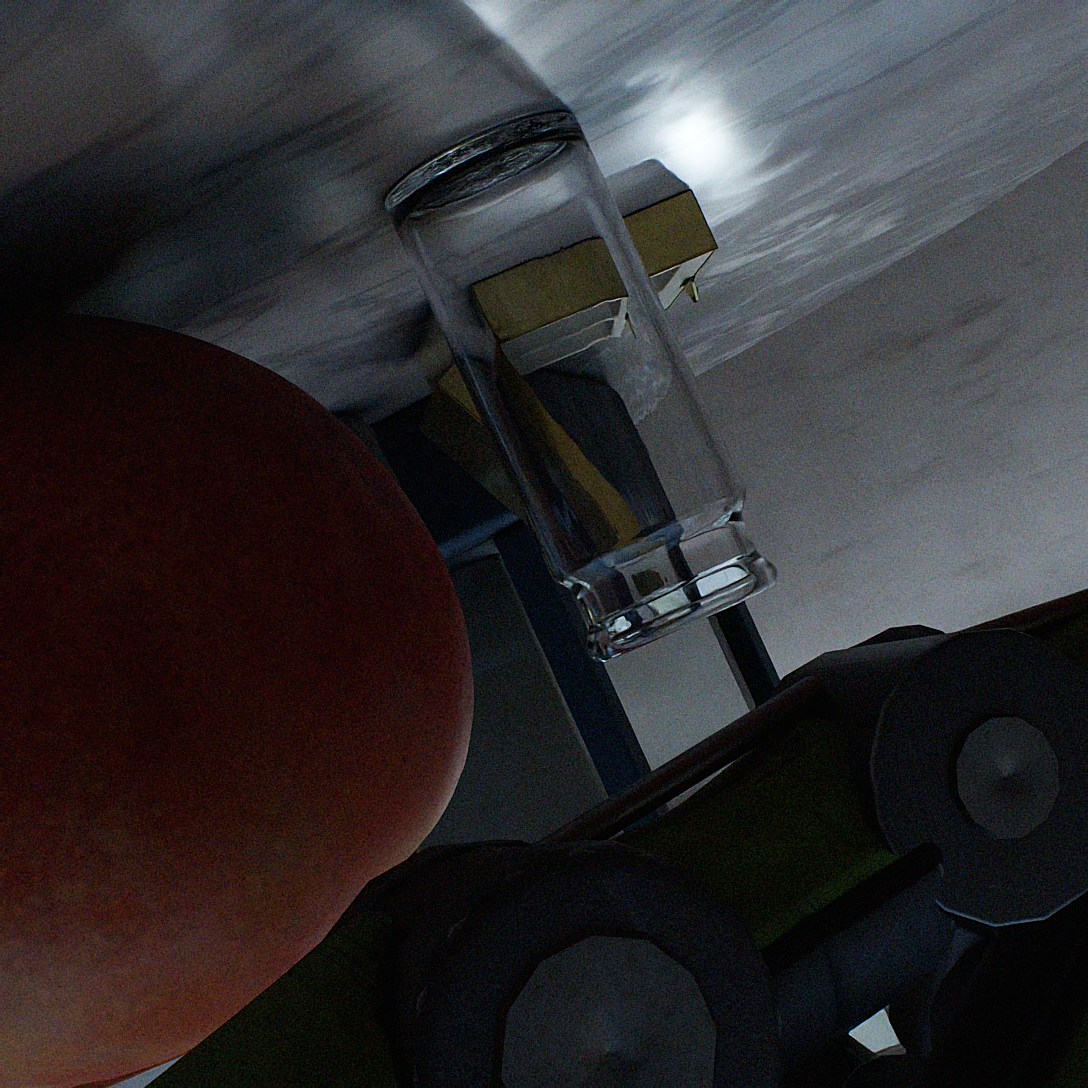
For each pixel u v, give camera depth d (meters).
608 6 0.241
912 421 1.460
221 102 0.215
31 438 0.218
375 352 0.385
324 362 0.373
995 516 1.451
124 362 0.226
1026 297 1.441
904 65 0.344
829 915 0.138
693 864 0.140
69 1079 0.225
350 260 0.306
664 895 0.133
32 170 0.210
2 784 0.206
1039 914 0.144
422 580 0.232
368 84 0.230
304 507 0.223
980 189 0.530
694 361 0.621
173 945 0.214
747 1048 0.133
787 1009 0.137
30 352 0.226
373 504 0.231
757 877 0.140
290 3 0.196
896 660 0.145
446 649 0.234
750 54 0.292
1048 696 0.146
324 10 0.202
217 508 0.218
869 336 1.464
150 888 0.210
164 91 0.204
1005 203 1.441
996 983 0.155
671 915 0.133
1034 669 0.146
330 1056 0.127
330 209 0.274
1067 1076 0.147
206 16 0.190
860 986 0.140
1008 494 1.449
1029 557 1.448
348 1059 0.127
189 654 0.211
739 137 0.342
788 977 0.137
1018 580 1.450
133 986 0.214
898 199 0.485
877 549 1.469
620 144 0.310
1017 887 0.143
